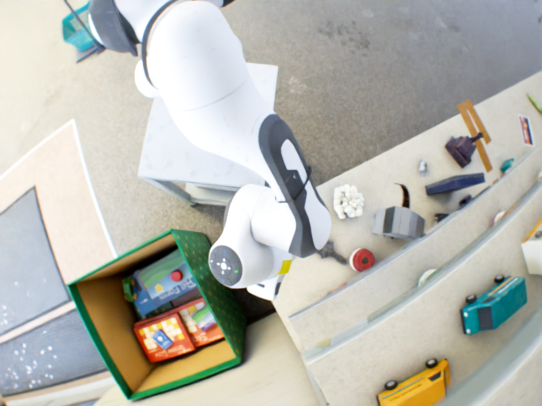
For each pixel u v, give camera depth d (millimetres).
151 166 941
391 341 352
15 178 1742
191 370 1136
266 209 492
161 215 1781
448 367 324
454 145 964
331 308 577
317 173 1861
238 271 472
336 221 961
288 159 388
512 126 1058
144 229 1765
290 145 390
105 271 1224
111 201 1773
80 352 1618
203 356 1282
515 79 2096
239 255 473
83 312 1051
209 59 290
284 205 428
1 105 1808
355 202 907
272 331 1326
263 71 1001
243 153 366
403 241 964
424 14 2101
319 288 932
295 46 1969
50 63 1875
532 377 129
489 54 2105
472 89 2026
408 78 1990
